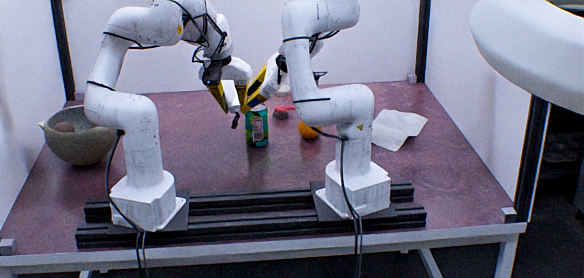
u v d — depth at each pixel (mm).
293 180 1705
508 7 294
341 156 1396
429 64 2226
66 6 2088
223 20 1632
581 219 2825
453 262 2581
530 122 1413
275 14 2167
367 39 2235
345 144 1437
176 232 1448
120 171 1760
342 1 1382
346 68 2276
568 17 273
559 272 2501
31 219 1553
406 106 2116
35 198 1640
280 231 1472
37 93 1871
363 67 2280
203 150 1863
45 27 1982
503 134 1630
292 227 1478
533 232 2749
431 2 2158
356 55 2258
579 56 254
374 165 1521
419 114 2060
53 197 1643
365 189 1439
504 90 1608
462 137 1912
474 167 1750
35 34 1874
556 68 260
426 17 2189
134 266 1476
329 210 1490
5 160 1575
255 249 1473
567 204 2939
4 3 1614
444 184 1674
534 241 2691
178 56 2201
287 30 1363
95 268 1469
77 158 1710
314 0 1368
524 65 271
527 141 1434
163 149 1872
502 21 292
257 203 1570
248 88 1819
